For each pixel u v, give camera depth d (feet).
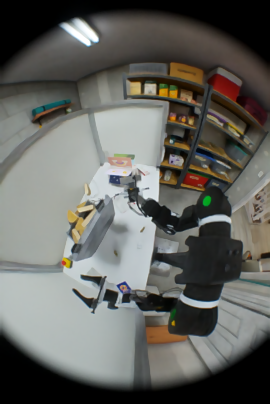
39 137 0.659
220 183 4.294
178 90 1.690
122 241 1.914
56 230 1.506
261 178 1.309
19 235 0.502
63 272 1.308
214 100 1.306
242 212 4.337
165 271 2.110
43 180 1.076
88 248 1.125
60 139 1.178
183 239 3.997
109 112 1.677
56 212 1.532
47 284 0.530
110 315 0.532
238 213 4.354
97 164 3.055
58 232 1.568
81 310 0.428
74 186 2.101
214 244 0.352
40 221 1.052
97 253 1.743
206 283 0.237
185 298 0.294
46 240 1.150
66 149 1.472
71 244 1.793
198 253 0.474
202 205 0.703
